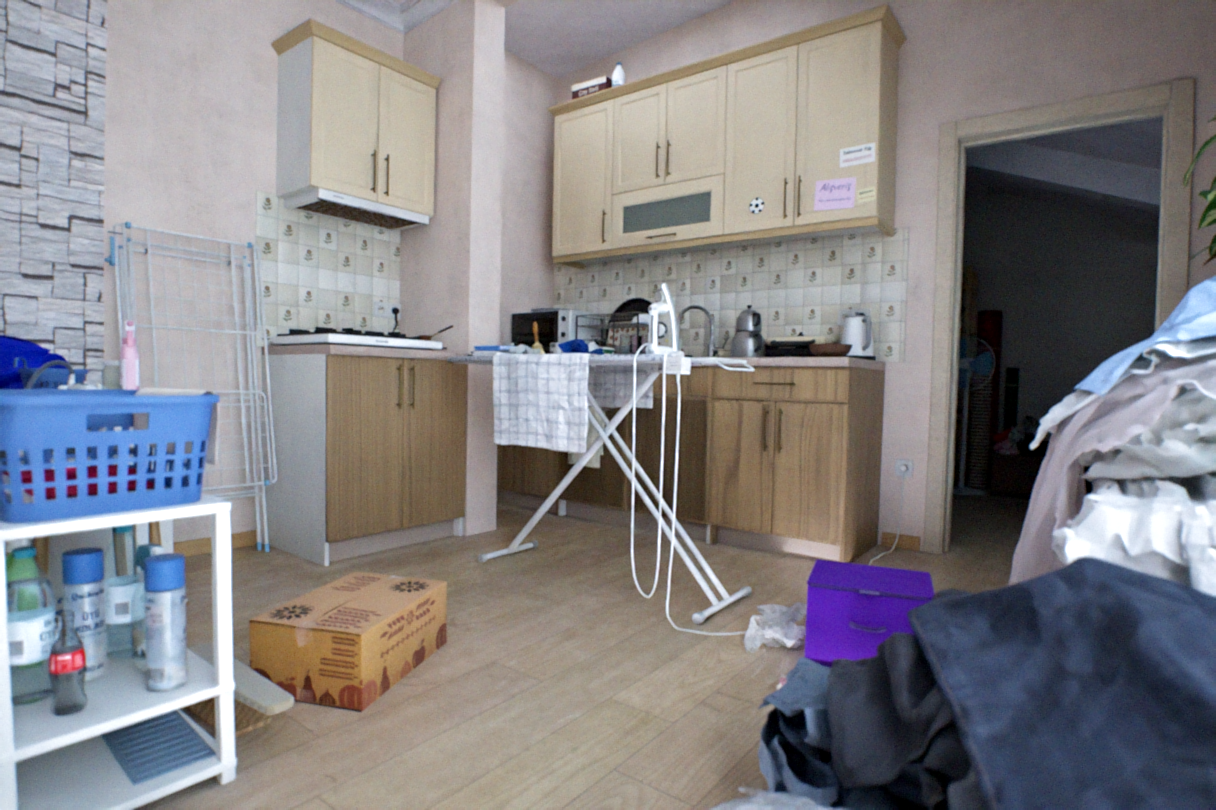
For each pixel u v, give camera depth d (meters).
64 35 2.326
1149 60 2.565
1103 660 0.791
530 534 3.327
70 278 2.386
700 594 2.438
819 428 2.846
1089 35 2.684
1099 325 4.959
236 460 2.903
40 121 2.287
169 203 2.640
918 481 3.144
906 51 3.126
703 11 3.758
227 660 1.222
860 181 2.969
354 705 1.520
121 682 1.205
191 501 1.193
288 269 3.047
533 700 1.598
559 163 4.063
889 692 1.032
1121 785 0.649
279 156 2.961
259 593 2.318
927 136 3.082
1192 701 0.665
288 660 1.556
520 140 4.222
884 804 1.017
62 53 2.325
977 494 4.808
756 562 2.893
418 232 3.437
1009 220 5.309
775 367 2.964
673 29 3.914
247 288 2.861
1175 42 2.513
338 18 3.184
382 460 2.851
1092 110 2.676
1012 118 2.854
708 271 3.803
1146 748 0.675
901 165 3.156
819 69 3.068
